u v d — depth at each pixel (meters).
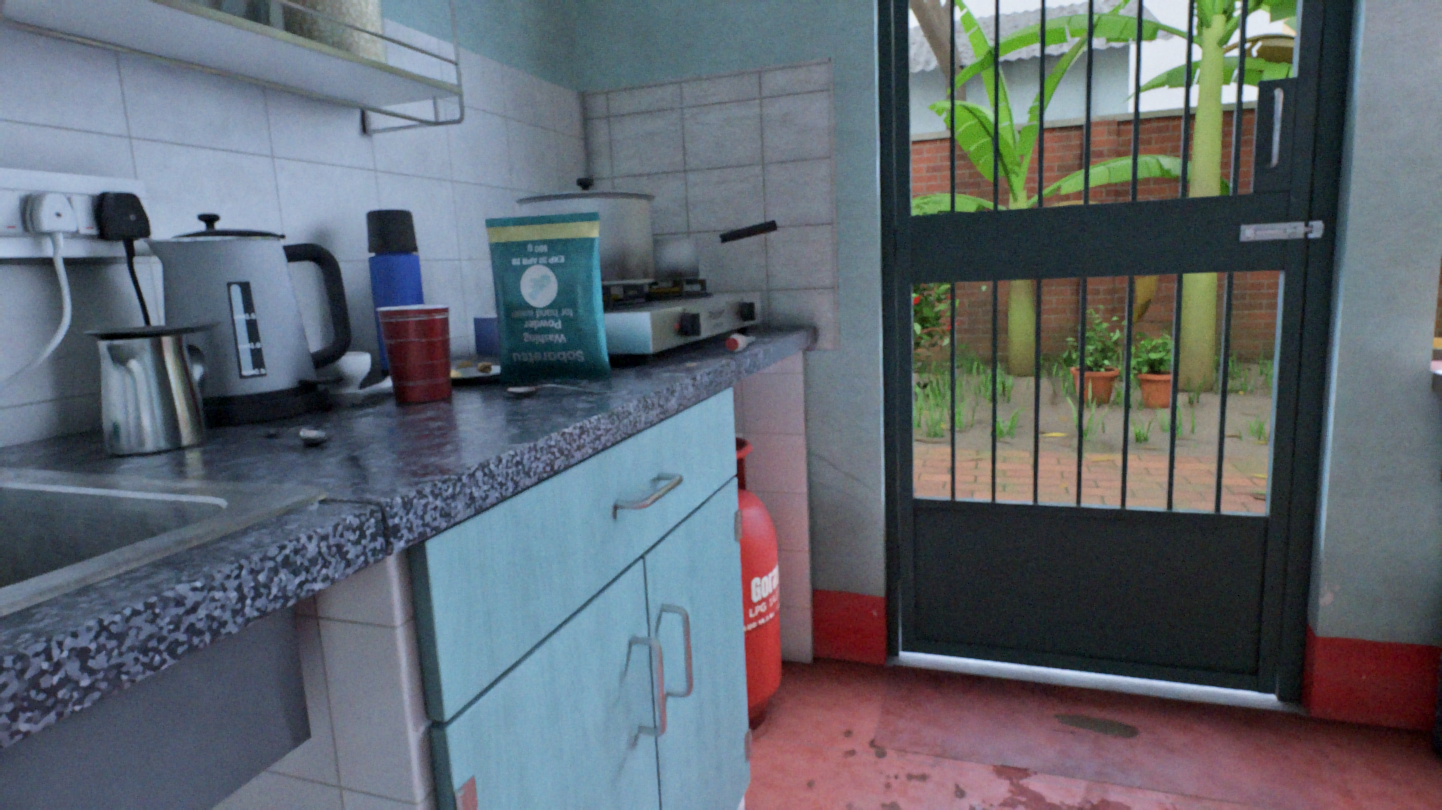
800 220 1.842
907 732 1.663
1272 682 1.718
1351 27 1.490
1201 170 5.245
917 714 1.727
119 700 0.456
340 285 1.027
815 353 1.883
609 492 0.879
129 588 0.404
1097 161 6.705
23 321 0.835
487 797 0.669
